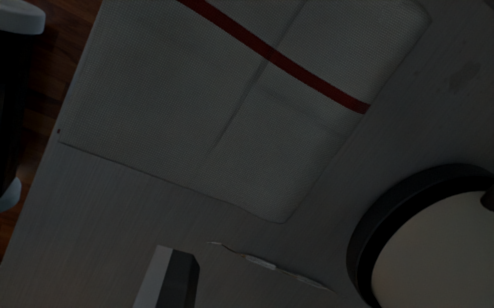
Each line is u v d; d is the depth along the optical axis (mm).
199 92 249
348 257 356
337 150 289
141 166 267
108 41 220
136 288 328
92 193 274
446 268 271
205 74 244
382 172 323
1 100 883
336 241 352
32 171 1180
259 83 255
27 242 283
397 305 305
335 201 328
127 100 239
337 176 315
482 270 255
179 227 306
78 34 1020
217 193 290
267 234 330
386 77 260
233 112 261
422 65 281
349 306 404
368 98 266
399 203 315
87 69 229
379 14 243
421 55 276
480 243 268
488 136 328
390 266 311
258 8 231
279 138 276
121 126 247
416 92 291
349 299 398
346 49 252
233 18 231
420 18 239
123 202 284
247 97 258
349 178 319
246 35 237
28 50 922
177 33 227
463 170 321
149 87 239
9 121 923
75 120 239
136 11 215
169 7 218
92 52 225
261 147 278
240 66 246
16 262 289
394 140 309
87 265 305
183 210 299
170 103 248
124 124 246
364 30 247
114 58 225
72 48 1034
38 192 265
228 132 268
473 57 287
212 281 343
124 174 273
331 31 246
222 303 360
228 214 310
